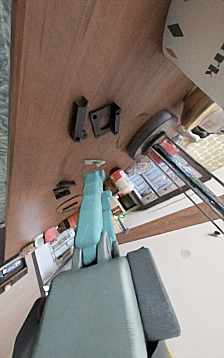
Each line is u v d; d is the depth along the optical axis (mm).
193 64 73
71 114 93
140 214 3689
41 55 55
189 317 969
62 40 55
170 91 152
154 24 72
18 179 124
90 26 56
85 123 111
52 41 53
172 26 72
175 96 173
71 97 81
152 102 150
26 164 112
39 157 114
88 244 51
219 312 888
